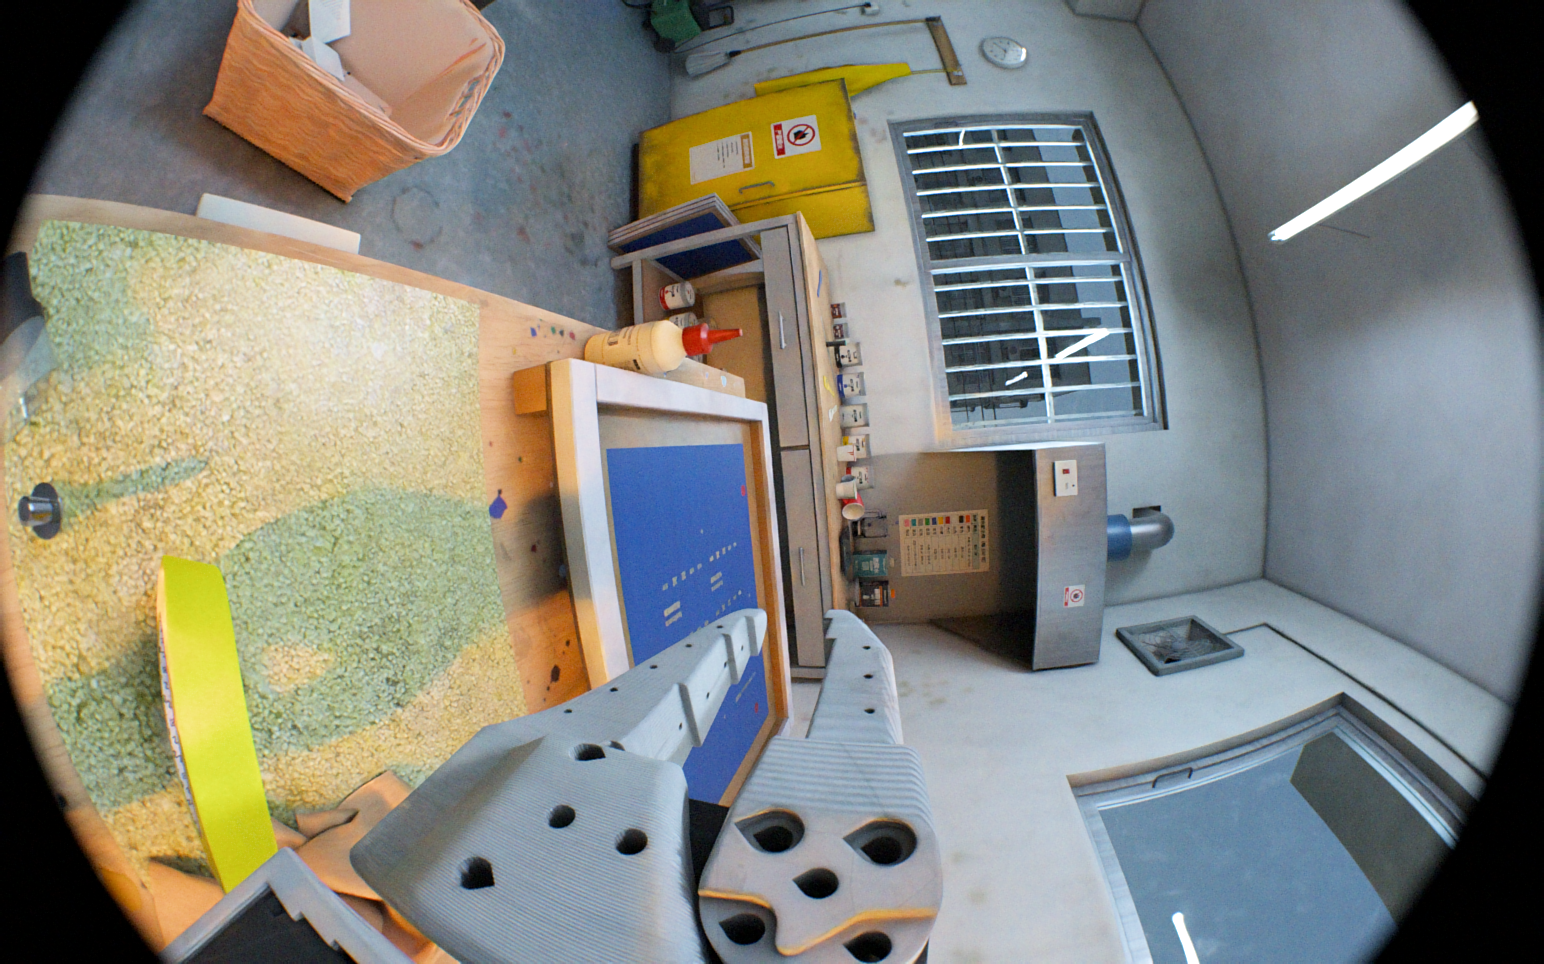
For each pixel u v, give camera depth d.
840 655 0.085
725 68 2.287
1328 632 0.886
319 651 0.159
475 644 0.267
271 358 0.147
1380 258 0.578
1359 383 0.855
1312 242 0.962
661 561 0.463
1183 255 1.665
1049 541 1.436
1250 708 0.801
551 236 1.450
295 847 0.094
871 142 2.091
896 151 2.106
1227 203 1.498
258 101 0.326
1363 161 0.473
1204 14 0.912
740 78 2.265
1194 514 1.730
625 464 0.416
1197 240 1.627
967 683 1.498
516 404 0.329
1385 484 0.728
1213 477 1.690
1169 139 1.597
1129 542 1.592
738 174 1.784
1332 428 1.060
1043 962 0.392
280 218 0.148
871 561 2.056
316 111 0.411
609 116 1.765
